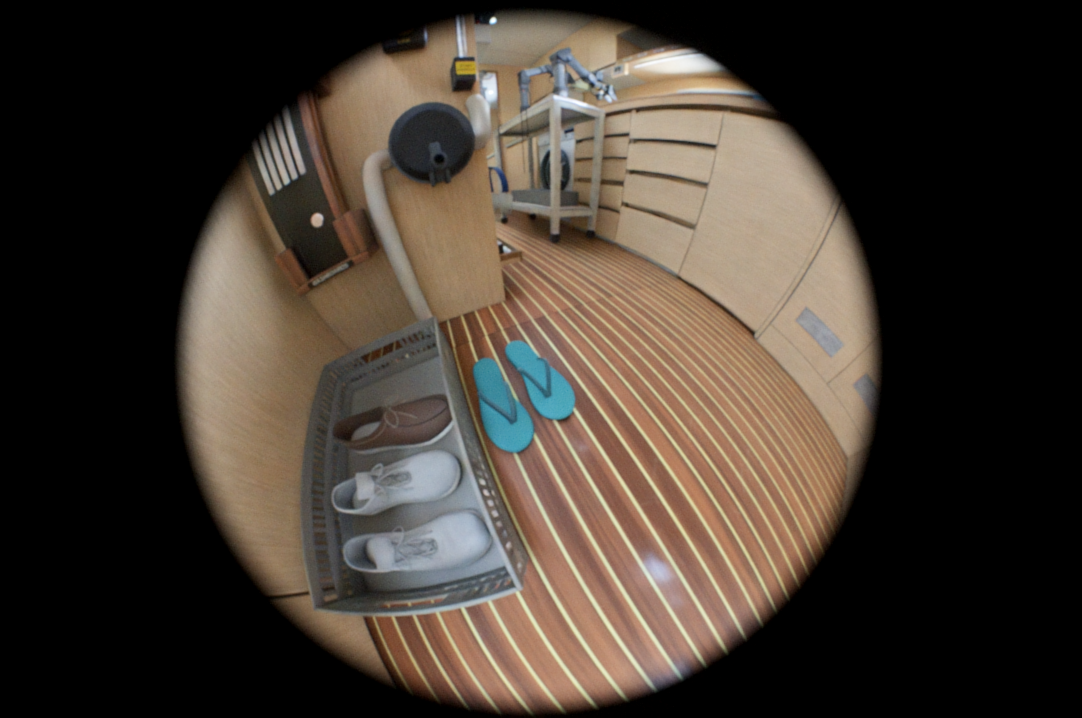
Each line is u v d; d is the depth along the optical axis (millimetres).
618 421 377
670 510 249
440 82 141
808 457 198
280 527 95
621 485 295
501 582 152
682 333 542
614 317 596
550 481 312
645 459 320
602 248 1048
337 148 153
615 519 257
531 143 1080
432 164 212
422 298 490
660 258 841
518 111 1219
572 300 662
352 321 451
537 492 301
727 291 579
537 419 392
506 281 774
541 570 212
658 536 223
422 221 377
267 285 187
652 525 239
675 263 772
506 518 253
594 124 652
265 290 182
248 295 138
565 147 970
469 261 516
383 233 317
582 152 864
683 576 162
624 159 706
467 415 369
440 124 196
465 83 147
